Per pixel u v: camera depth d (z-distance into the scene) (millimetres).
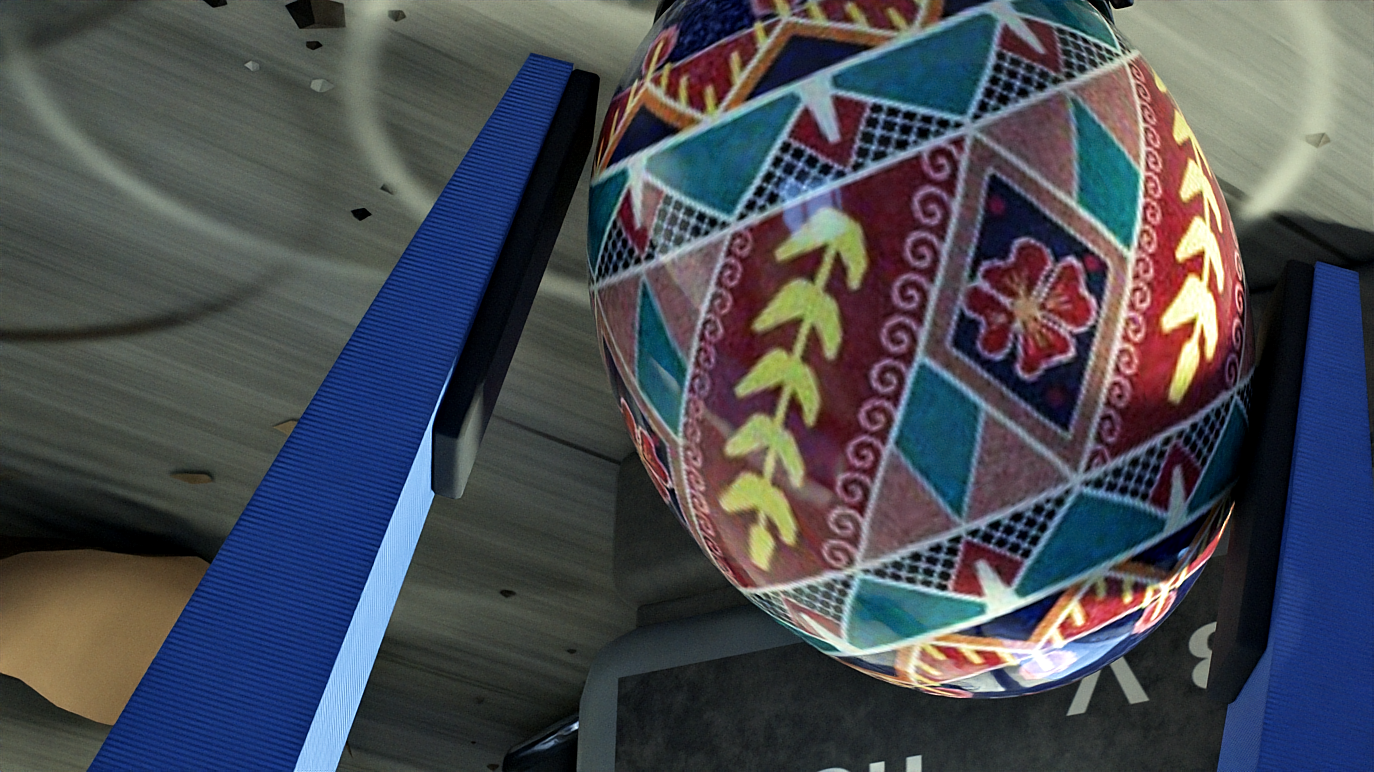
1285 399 161
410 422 151
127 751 134
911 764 246
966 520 152
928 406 149
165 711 136
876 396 149
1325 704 145
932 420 149
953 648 159
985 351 148
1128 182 152
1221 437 158
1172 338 153
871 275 148
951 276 148
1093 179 151
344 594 143
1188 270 154
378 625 152
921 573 154
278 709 137
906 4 154
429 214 161
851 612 158
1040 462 150
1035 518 152
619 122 162
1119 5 171
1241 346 160
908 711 248
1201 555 162
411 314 156
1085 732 236
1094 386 150
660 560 278
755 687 260
